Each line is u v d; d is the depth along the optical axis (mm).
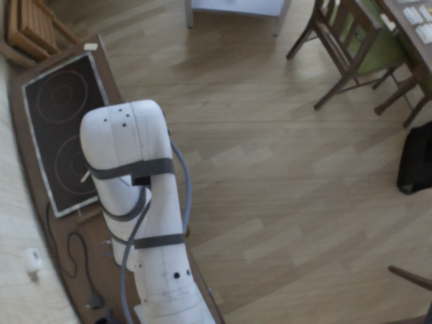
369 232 1965
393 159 2081
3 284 660
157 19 2238
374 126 2127
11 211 913
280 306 1846
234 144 2054
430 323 1130
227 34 2229
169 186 422
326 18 1637
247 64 2182
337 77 2195
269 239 1934
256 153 2047
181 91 2117
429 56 1416
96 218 1098
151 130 420
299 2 2330
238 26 2249
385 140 2109
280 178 2019
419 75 1573
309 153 2062
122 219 536
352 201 2005
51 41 1538
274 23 2270
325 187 2018
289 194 1999
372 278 1898
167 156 426
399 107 2172
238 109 2106
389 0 1484
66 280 1042
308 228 1957
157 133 424
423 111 2180
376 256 1931
